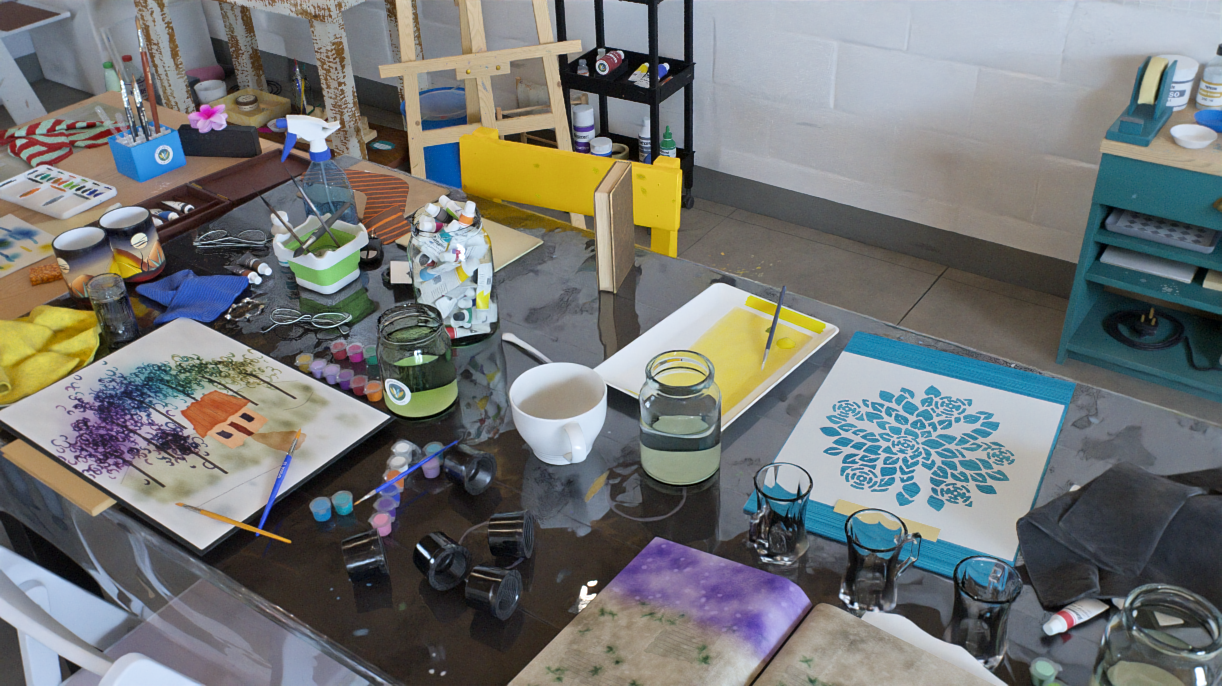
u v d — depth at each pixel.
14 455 1.519
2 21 4.319
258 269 1.901
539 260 1.918
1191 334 2.866
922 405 1.544
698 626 1.196
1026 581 1.285
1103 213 2.712
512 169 2.117
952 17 2.945
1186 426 1.497
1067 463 1.446
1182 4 2.626
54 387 1.635
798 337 1.686
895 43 3.071
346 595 1.306
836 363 1.630
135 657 1.222
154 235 1.880
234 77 4.776
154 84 4.531
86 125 2.484
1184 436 1.481
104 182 2.285
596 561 1.335
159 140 2.276
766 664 1.170
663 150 3.550
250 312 1.816
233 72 4.748
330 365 1.686
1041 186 3.028
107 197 2.212
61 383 1.643
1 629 2.305
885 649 1.161
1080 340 2.863
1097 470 1.433
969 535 1.338
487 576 1.248
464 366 1.671
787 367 1.619
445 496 1.438
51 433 1.547
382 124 4.320
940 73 3.039
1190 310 2.940
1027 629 1.229
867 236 3.419
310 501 1.441
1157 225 2.710
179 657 1.645
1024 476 1.419
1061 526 1.290
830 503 1.391
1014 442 1.473
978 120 3.039
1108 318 2.939
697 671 1.139
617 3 3.538
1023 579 1.288
